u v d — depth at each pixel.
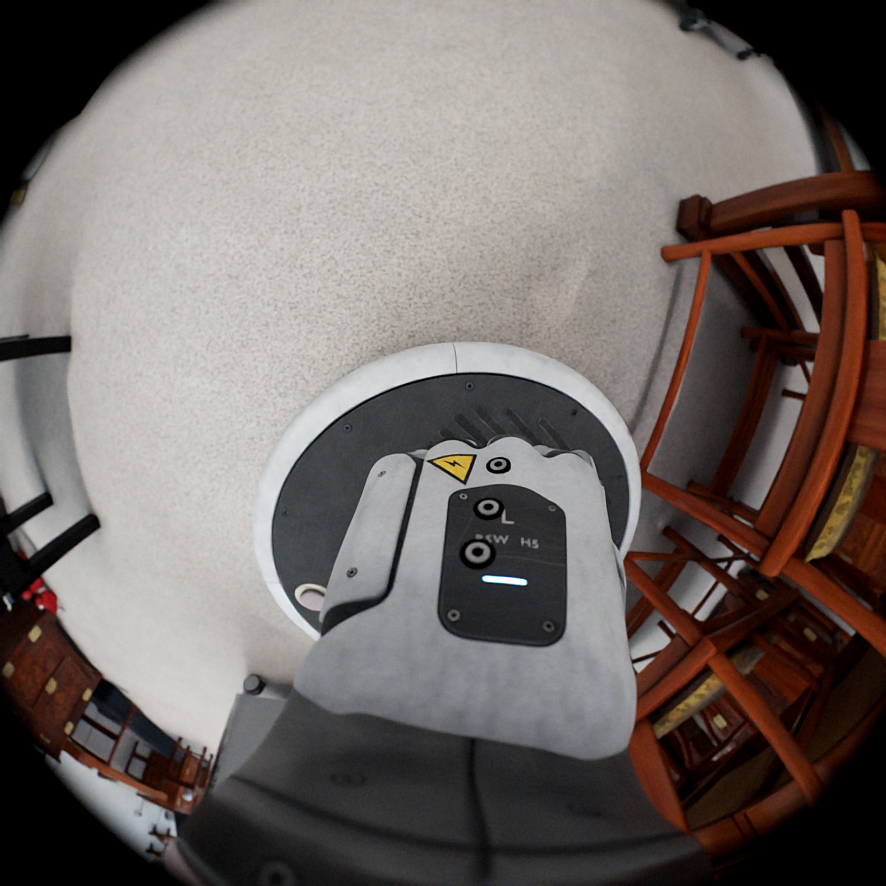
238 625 0.608
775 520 0.229
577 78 0.269
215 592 0.557
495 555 0.051
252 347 0.400
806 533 0.192
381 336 0.437
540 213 0.396
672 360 0.543
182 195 0.262
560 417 0.256
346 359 0.440
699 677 0.278
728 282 0.492
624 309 0.483
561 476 0.077
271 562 0.258
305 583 0.276
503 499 0.065
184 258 0.313
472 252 0.409
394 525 0.060
